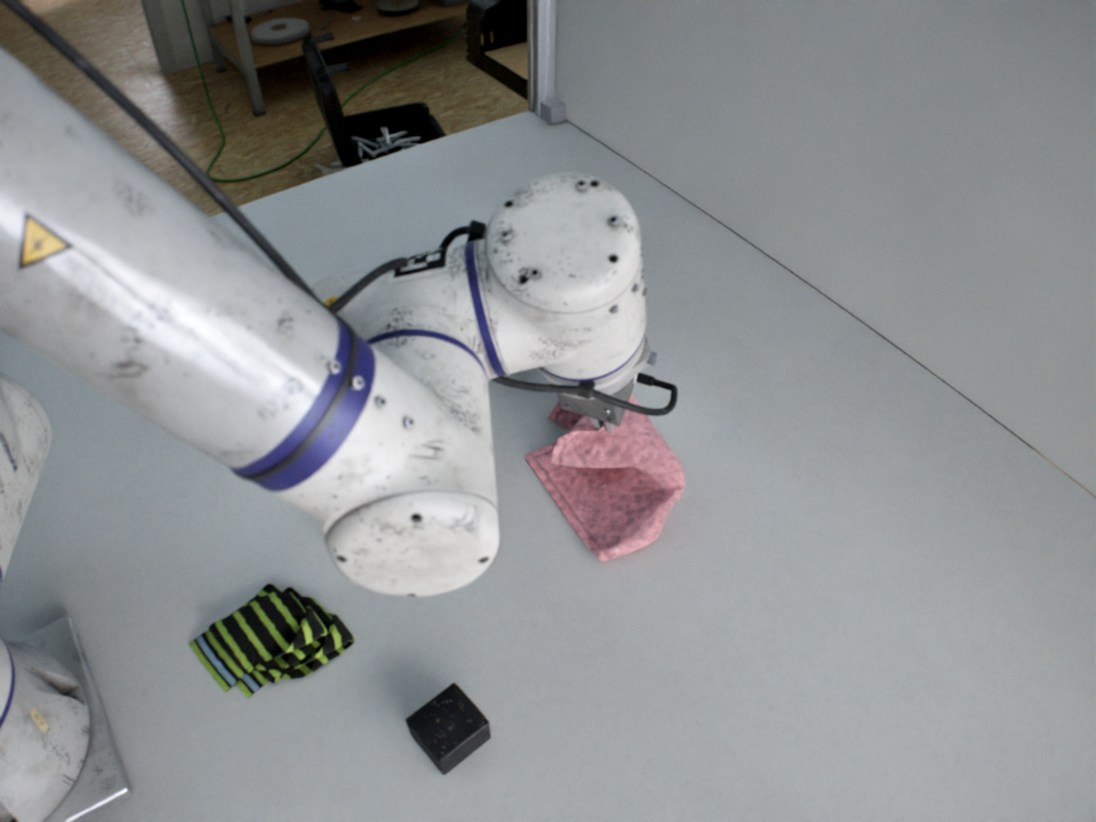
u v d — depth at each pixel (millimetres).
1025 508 895
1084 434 888
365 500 407
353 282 542
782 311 1136
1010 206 852
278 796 666
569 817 662
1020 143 809
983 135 842
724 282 1179
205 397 344
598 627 791
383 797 670
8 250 277
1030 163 809
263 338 352
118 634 769
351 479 400
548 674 756
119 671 741
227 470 921
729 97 1148
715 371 1048
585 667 761
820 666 762
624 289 500
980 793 669
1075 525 877
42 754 612
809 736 713
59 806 629
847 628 790
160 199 322
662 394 1017
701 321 1117
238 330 343
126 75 3484
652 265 1205
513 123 1518
